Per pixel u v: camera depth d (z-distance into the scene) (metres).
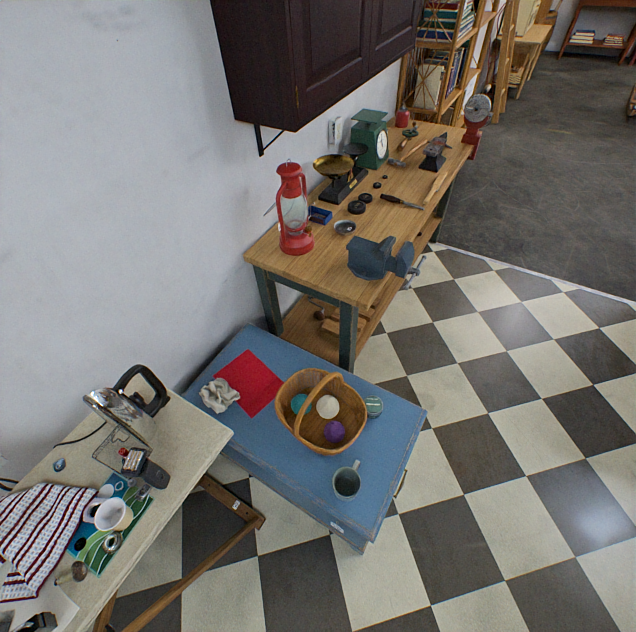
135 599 1.329
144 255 1.022
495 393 1.807
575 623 1.227
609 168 3.198
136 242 0.983
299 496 1.246
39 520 0.756
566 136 3.654
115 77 0.780
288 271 1.327
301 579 1.344
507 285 2.303
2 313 0.761
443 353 1.982
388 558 1.374
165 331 1.214
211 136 1.072
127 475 0.680
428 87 2.113
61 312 0.873
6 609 0.674
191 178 1.066
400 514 1.471
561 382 1.830
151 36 0.814
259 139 1.250
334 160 1.586
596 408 1.730
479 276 2.370
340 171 1.535
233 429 1.217
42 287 0.812
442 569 1.343
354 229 1.473
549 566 1.334
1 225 0.701
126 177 0.888
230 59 0.985
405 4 1.340
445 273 2.404
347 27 1.067
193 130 1.008
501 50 3.474
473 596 1.287
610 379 1.828
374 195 1.645
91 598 0.680
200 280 1.272
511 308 2.173
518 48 4.046
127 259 0.979
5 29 0.604
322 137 1.630
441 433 1.686
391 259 1.237
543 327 2.067
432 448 1.642
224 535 1.452
